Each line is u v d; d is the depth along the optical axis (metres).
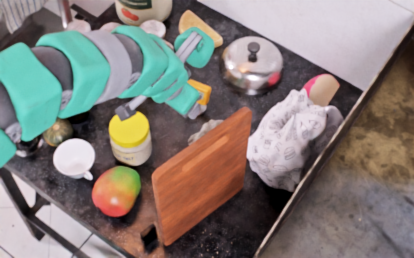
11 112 0.663
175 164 1.114
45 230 1.831
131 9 1.658
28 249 2.028
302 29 1.592
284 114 1.419
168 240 1.358
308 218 1.122
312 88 1.549
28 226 1.943
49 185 1.454
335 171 1.174
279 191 1.457
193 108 1.105
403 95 1.270
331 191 1.151
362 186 1.157
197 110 1.144
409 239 1.101
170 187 1.169
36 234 1.994
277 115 1.413
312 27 1.563
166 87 0.958
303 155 1.329
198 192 1.283
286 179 1.389
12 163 1.484
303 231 1.108
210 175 1.264
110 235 1.391
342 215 1.126
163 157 1.500
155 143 1.520
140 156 1.456
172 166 1.112
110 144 1.517
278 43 1.693
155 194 1.167
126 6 1.656
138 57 0.823
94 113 1.563
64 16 2.180
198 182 1.246
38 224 1.841
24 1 1.795
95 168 1.481
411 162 1.186
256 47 1.567
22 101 0.659
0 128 0.656
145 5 1.642
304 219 1.121
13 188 1.730
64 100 0.716
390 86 1.281
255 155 1.362
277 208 1.434
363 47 1.501
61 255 2.020
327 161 1.182
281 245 1.094
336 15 1.478
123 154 1.435
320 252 1.087
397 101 1.262
